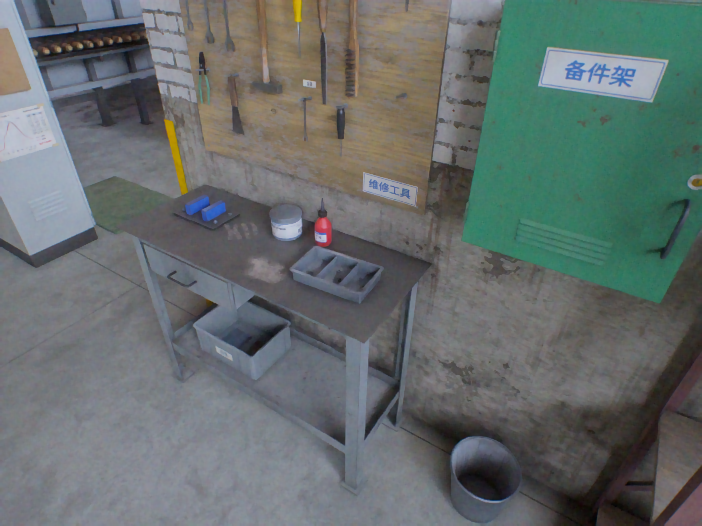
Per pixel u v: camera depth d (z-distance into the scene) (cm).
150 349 232.0
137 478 176.1
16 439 189.2
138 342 235.9
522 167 98.5
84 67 449.6
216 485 174.3
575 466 162.6
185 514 165.3
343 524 163.1
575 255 101.4
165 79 182.4
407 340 167.1
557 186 96.4
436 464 182.5
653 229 90.3
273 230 161.6
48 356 227.2
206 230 167.1
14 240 284.6
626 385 135.4
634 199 89.5
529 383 155.5
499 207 106.1
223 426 195.6
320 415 176.6
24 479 175.2
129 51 476.2
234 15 145.9
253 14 141.7
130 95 615.1
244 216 176.0
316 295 137.0
